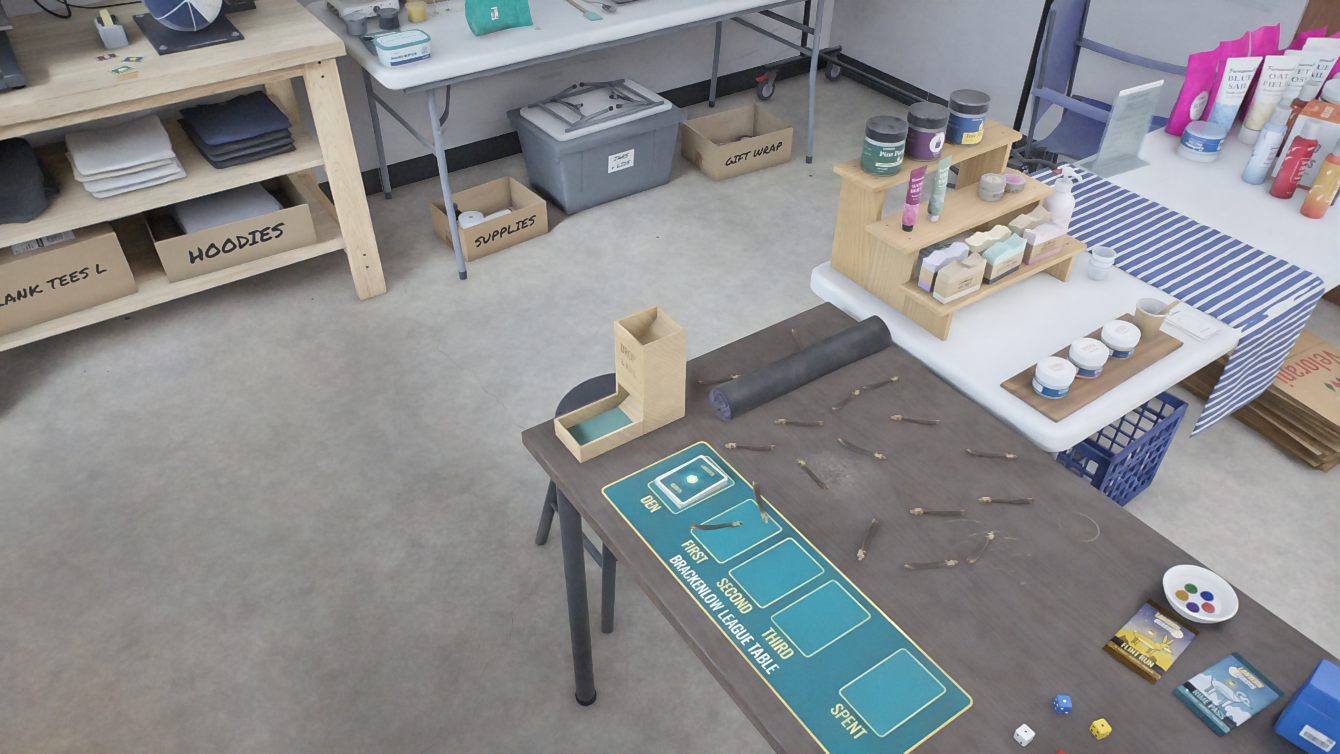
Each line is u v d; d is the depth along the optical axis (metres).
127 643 2.048
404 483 2.425
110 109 2.355
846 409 1.535
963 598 1.242
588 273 3.194
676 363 1.437
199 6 2.455
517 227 3.300
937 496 1.385
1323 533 2.308
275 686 1.968
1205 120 2.386
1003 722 1.104
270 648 2.039
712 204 3.567
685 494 1.370
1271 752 1.077
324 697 1.949
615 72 3.953
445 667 2.005
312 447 2.527
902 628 1.205
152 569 2.205
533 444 1.467
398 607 2.125
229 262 2.836
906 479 1.412
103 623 2.088
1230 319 1.725
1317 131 2.050
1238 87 2.205
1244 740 1.088
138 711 1.922
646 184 3.627
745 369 1.614
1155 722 1.105
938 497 1.383
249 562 2.222
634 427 1.462
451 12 3.025
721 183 3.698
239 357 2.828
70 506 2.358
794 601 1.237
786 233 3.404
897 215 1.726
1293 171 2.047
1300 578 2.200
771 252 3.303
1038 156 2.943
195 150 2.814
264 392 2.703
